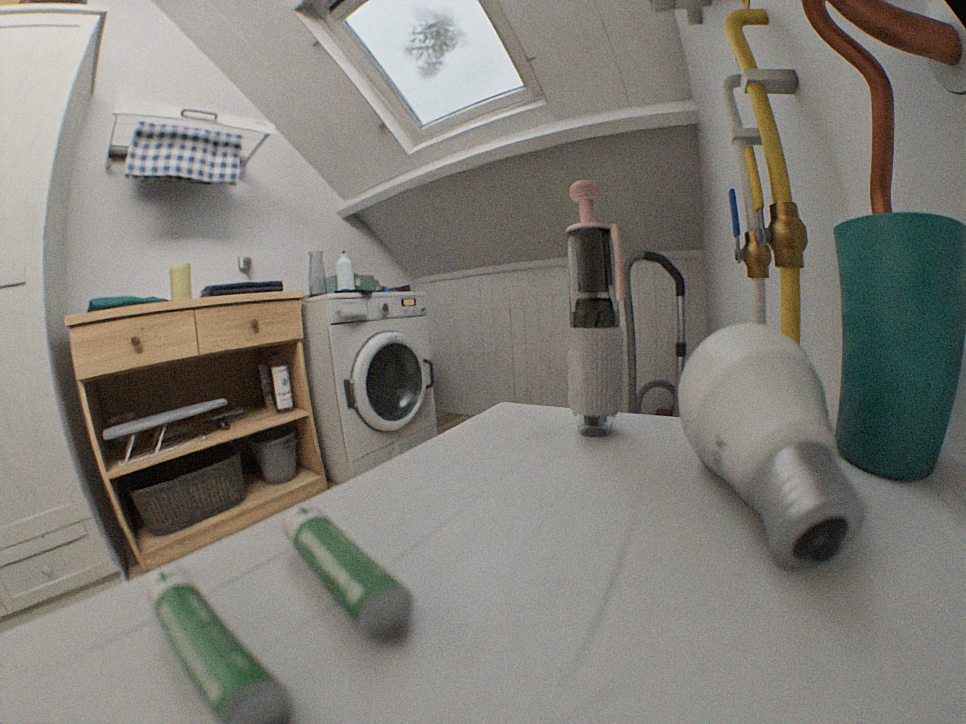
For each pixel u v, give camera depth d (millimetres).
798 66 141
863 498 66
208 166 958
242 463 1480
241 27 828
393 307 1533
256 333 1113
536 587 74
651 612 59
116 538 763
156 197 1000
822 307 234
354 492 128
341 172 1678
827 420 63
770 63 193
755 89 190
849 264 81
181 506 909
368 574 64
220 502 1049
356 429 1396
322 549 73
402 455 163
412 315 1643
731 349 94
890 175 72
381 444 1518
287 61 1030
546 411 218
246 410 1406
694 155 1012
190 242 1188
